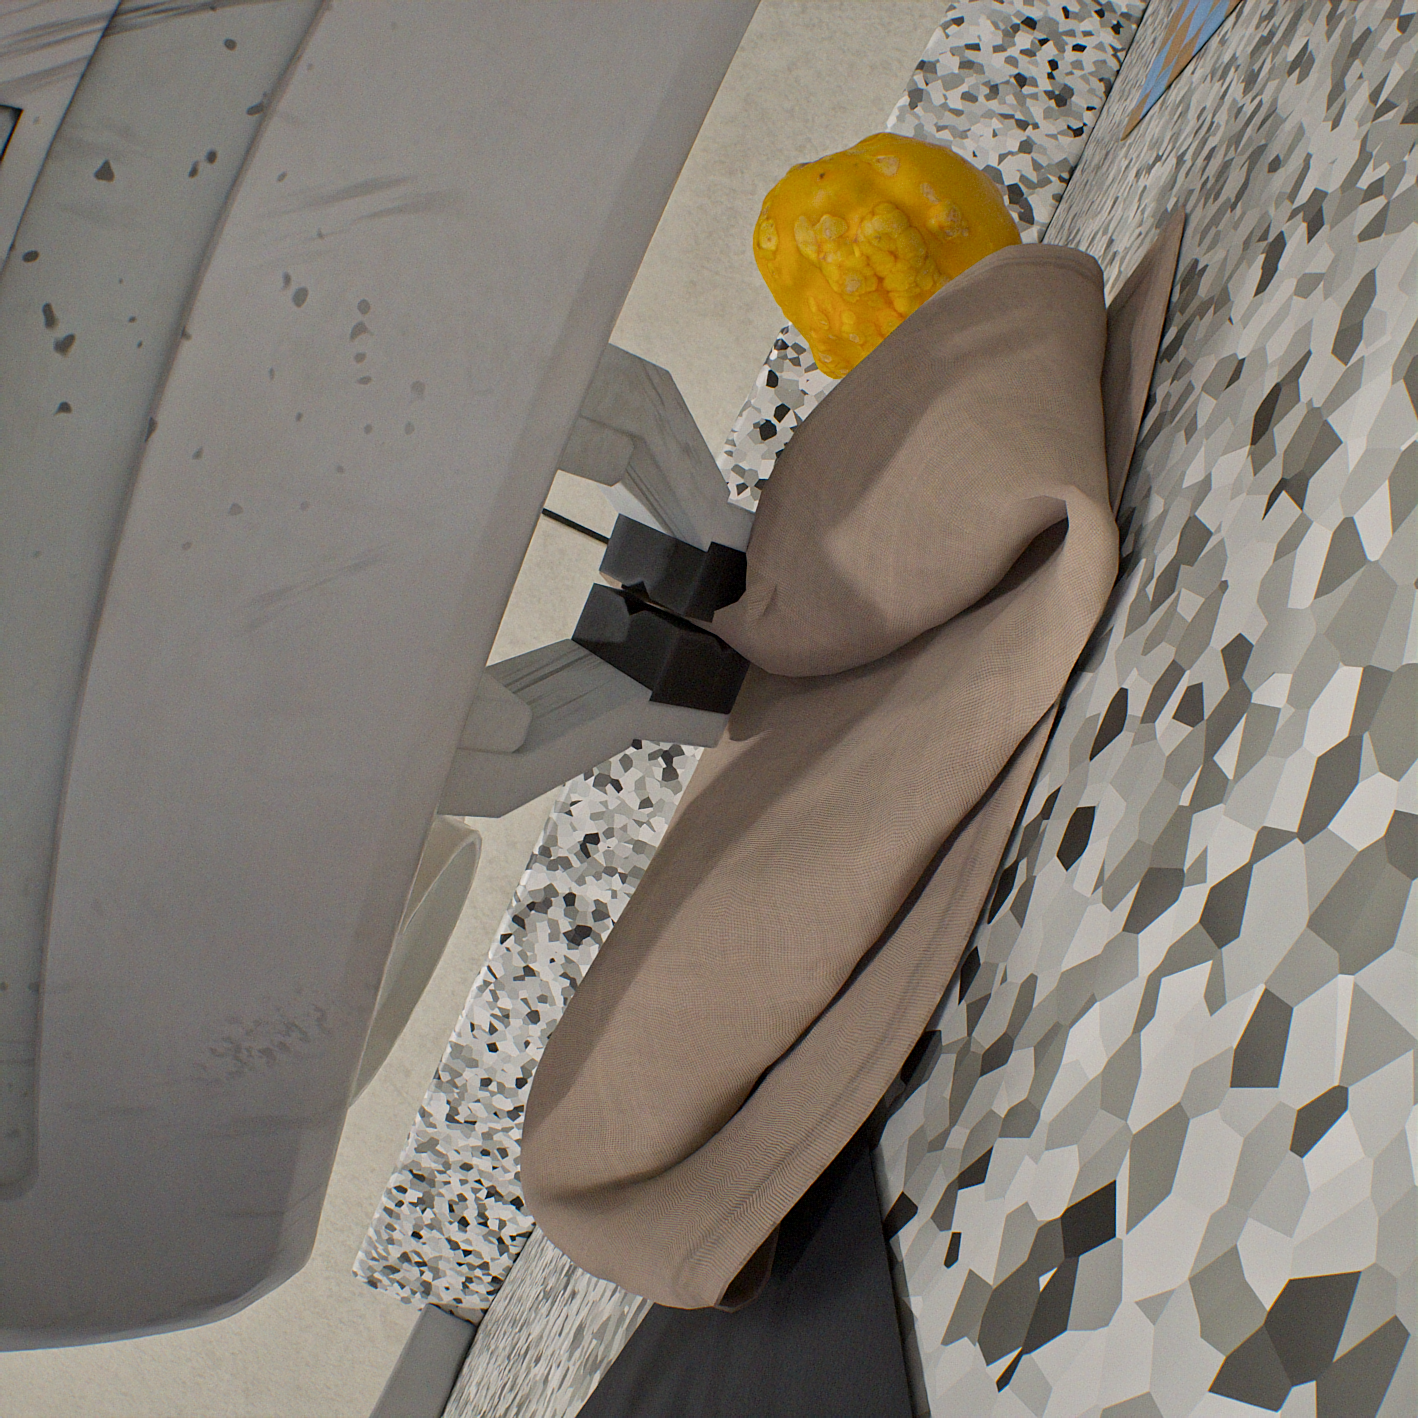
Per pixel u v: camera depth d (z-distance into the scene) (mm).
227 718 80
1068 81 277
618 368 100
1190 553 74
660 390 105
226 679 79
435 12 64
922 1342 53
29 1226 83
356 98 64
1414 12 55
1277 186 82
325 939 96
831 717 127
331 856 93
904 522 102
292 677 83
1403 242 52
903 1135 76
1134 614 81
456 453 84
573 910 347
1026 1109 58
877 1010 94
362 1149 395
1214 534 70
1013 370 101
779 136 306
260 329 69
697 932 110
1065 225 249
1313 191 71
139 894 81
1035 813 84
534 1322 227
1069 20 272
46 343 60
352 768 91
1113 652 82
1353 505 50
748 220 313
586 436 101
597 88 76
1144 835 61
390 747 92
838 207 202
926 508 98
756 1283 81
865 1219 71
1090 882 66
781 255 215
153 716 76
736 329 320
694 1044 110
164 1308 97
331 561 81
